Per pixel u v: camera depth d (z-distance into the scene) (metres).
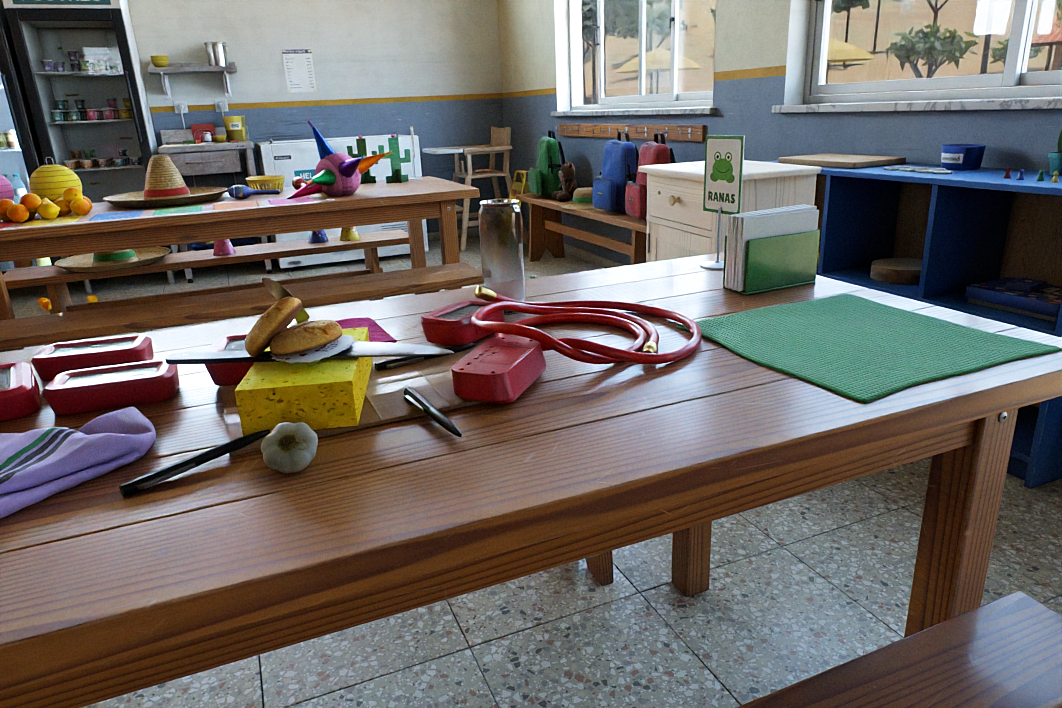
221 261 3.311
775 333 0.967
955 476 0.908
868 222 2.549
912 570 1.649
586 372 0.863
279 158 4.858
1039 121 2.118
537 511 0.581
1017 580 1.599
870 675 0.774
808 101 3.057
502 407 0.774
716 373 0.841
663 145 3.577
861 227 2.542
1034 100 2.084
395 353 0.777
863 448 0.713
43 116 4.332
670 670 1.393
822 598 1.571
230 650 0.577
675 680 1.368
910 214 2.542
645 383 0.821
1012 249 2.228
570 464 0.645
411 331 1.057
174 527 0.574
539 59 5.207
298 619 0.592
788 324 1.002
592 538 0.689
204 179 5.317
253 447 0.695
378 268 3.624
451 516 0.571
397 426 0.739
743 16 3.192
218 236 2.638
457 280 2.683
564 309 1.083
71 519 0.592
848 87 2.860
